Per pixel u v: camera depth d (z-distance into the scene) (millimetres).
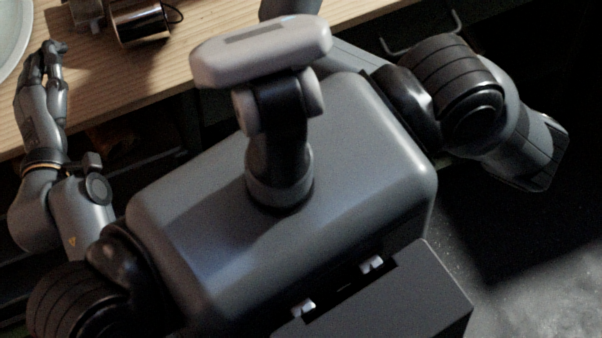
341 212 1431
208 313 1396
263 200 1404
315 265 1425
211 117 2213
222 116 2226
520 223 2945
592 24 2732
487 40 2699
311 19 1289
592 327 2860
